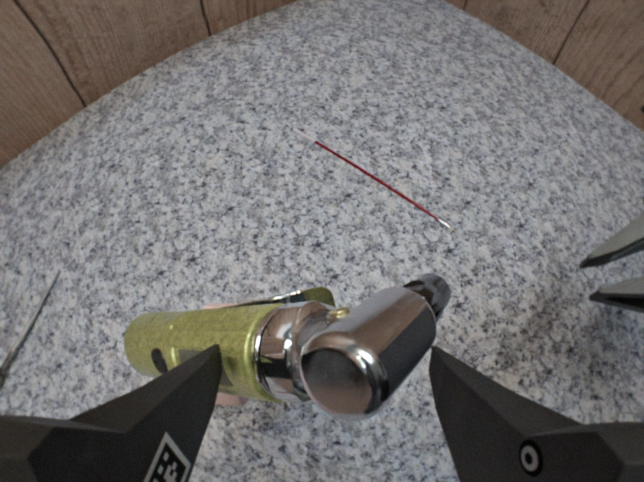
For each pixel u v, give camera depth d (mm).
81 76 381
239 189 350
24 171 368
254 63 445
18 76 324
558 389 262
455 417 96
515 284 308
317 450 246
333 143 378
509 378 269
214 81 429
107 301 295
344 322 99
